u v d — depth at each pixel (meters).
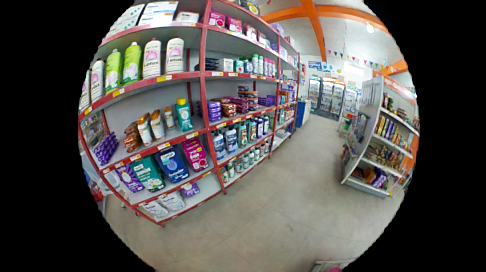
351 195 0.577
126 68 0.130
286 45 1.038
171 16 0.149
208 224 0.560
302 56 3.933
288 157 1.523
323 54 2.493
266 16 1.335
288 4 0.755
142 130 0.296
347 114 1.754
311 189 0.901
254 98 0.865
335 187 0.809
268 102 1.112
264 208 0.771
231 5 0.300
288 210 0.714
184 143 0.647
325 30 1.215
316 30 1.209
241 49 0.755
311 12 0.647
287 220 0.608
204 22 0.285
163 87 0.541
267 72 0.918
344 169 0.973
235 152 0.899
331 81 2.998
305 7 0.572
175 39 0.261
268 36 0.848
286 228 0.527
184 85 0.674
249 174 1.225
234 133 0.818
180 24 0.208
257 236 0.485
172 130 0.516
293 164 1.362
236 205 0.806
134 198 0.222
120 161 0.167
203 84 0.464
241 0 0.345
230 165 0.954
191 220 0.551
